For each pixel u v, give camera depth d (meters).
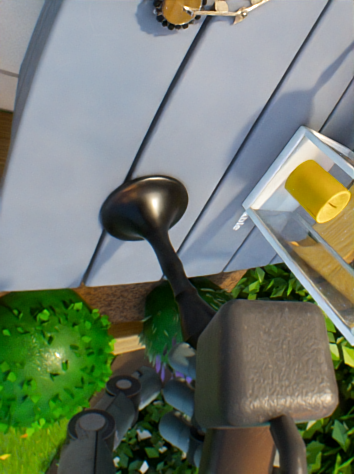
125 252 0.329
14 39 0.603
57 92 0.210
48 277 0.282
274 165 0.390
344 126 0.446
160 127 0.278
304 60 0.337
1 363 0.369
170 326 0.629
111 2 0.203
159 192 0.300
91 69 0.218
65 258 0.284
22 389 0.363
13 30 0.593
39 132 0.215
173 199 0.314
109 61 0.223
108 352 0.497
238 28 0.273
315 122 0.402
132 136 0.265
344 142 0.468
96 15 0.202
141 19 0.222
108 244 0.309
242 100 0.316
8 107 0.658
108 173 0.268
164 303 0.674
